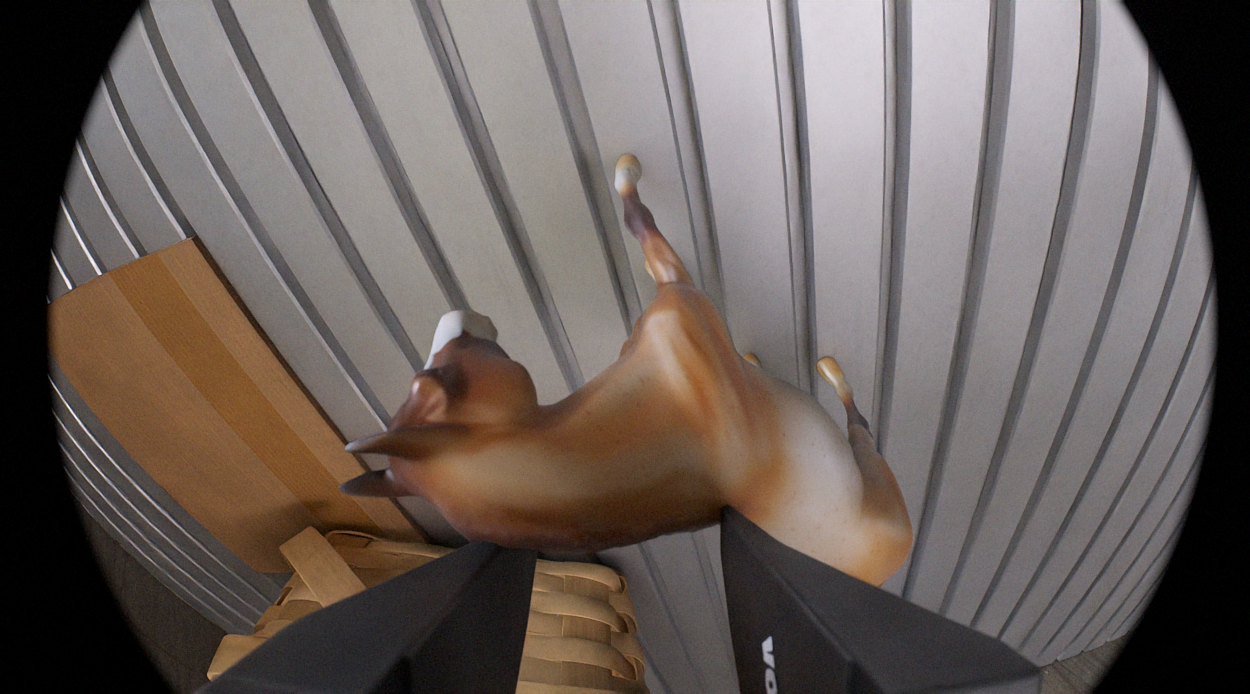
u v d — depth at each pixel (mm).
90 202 215
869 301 239
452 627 70
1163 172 191
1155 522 360
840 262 227
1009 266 225
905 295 236
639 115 193
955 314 242
